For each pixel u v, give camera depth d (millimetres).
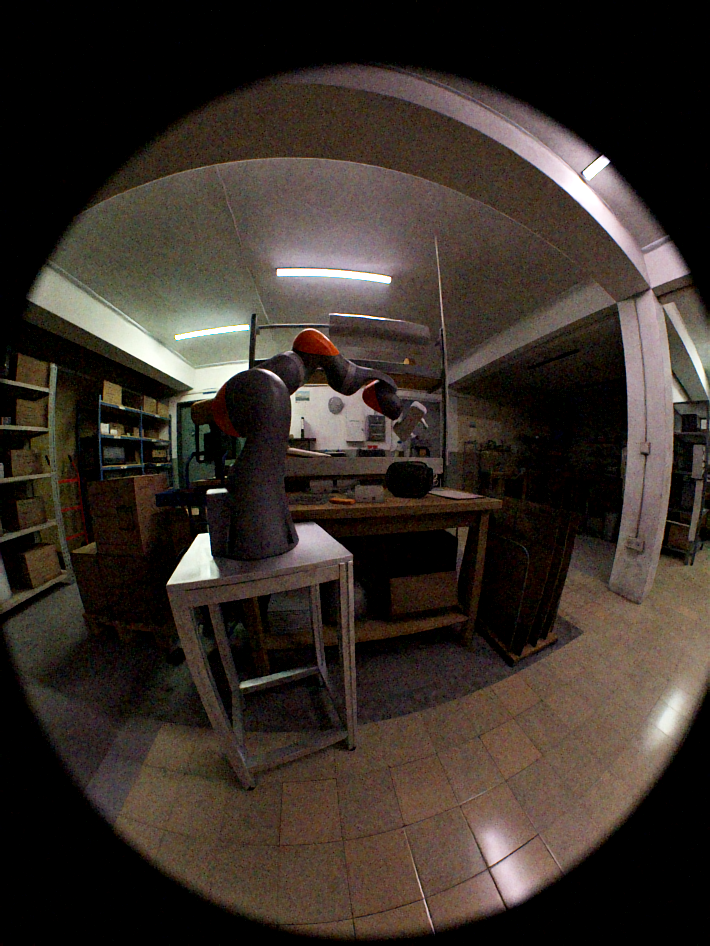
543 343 2130
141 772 410
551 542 947
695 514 1266
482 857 301
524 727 673
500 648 1109
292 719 805
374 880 288
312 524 856
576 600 1428
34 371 833
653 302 788
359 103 379
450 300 2218
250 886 233
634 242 683
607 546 2339
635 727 445
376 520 1015
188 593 399
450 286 1980
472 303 2203
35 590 894
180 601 389
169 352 2630
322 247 1529
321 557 560
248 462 530
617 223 628
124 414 2568
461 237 1339
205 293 1802
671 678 519
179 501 953
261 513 550
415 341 1562
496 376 4387
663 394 901
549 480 4587
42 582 1001
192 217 946
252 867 282
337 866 322
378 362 1471
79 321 1040
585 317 1446
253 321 1257
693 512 1292
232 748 462
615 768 361
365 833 414
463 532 3405
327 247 1534
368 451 1638
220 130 378
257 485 545
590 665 845
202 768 520
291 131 468
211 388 3586
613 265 801
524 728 669
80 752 335
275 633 1060
